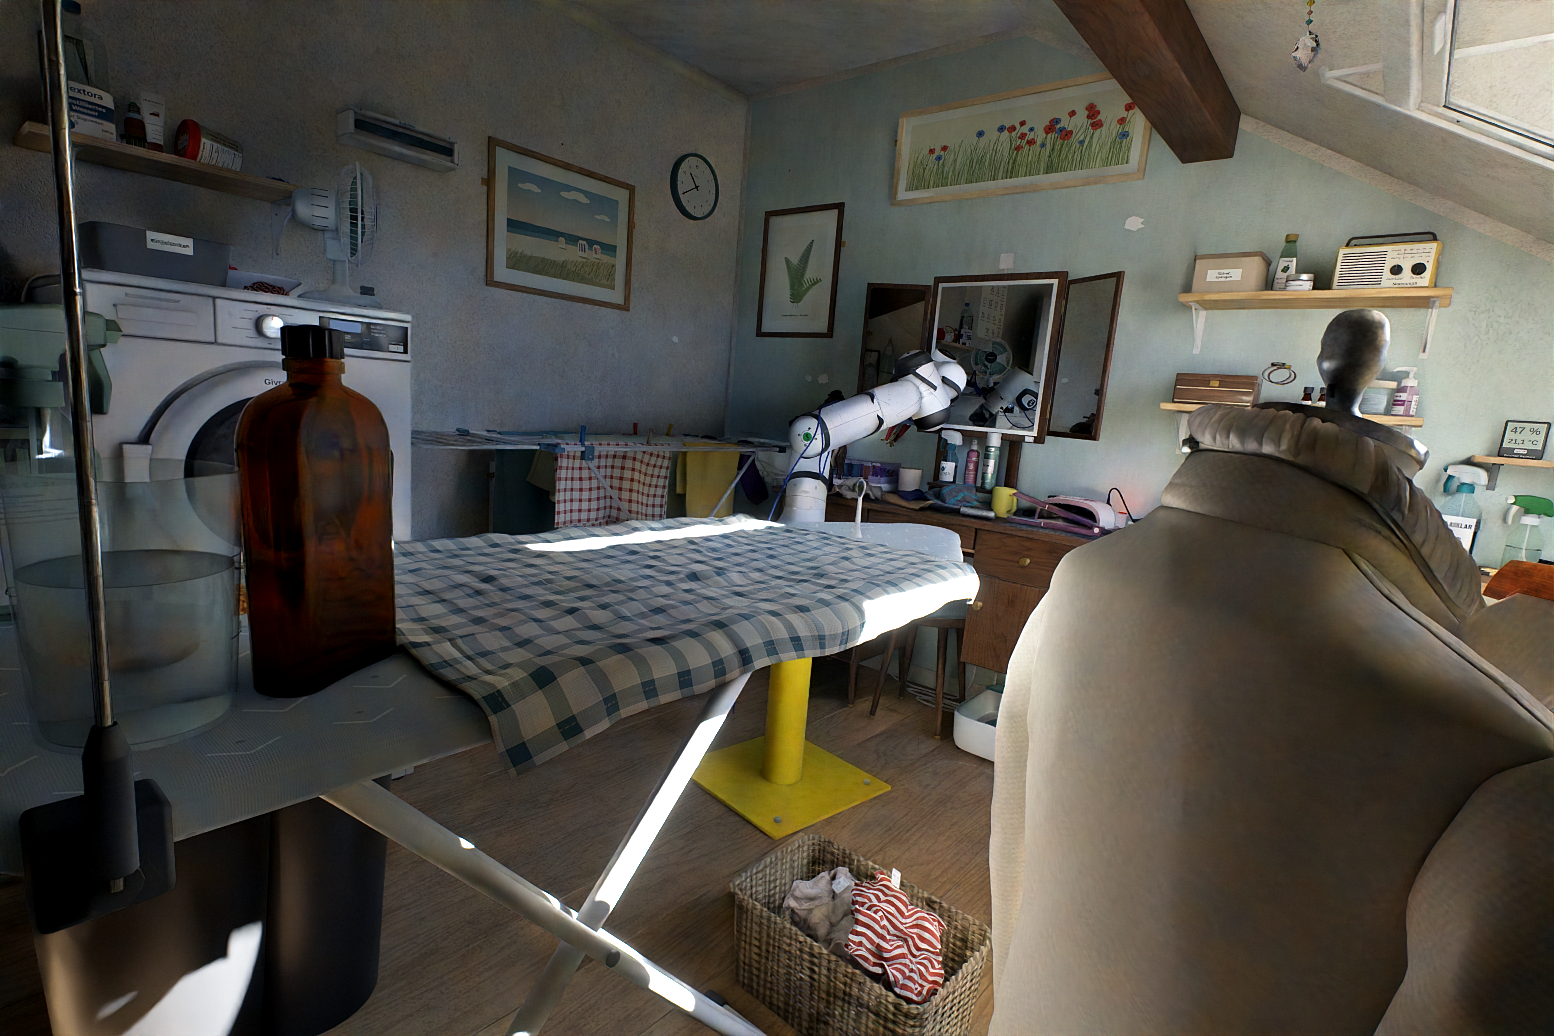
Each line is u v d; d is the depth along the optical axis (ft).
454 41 7.890
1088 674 1.846
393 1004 4.302
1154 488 8.057
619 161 9.656
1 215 5.656
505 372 8.958
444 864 2.114
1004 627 7.645
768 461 11.055
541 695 1.578
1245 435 1.681
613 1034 4.222
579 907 5.226
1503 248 6.233
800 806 6.679
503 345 8.881
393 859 5.575
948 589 2.937
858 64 9.843
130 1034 3.219
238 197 6.728
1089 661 1.857
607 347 10.002
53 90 0.832
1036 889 2.087
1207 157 7.416
